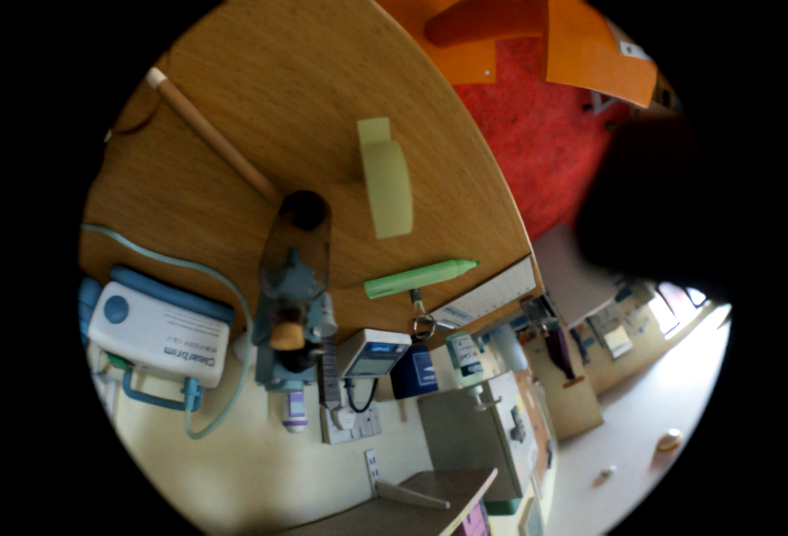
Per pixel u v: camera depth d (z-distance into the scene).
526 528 0.409
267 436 0.246
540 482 0.818
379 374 0.385
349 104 0.084
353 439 0.337
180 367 0.113
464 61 0.533
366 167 0.079
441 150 0.118
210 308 0.166
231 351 0.286
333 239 0.161
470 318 0.401
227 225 0.118
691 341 1.149
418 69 0.074
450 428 0.474
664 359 1.565
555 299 1.436
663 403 0.819
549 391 2.174
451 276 0.223
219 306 0.177
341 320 0.287
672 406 0.655
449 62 0.536
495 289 0.310
